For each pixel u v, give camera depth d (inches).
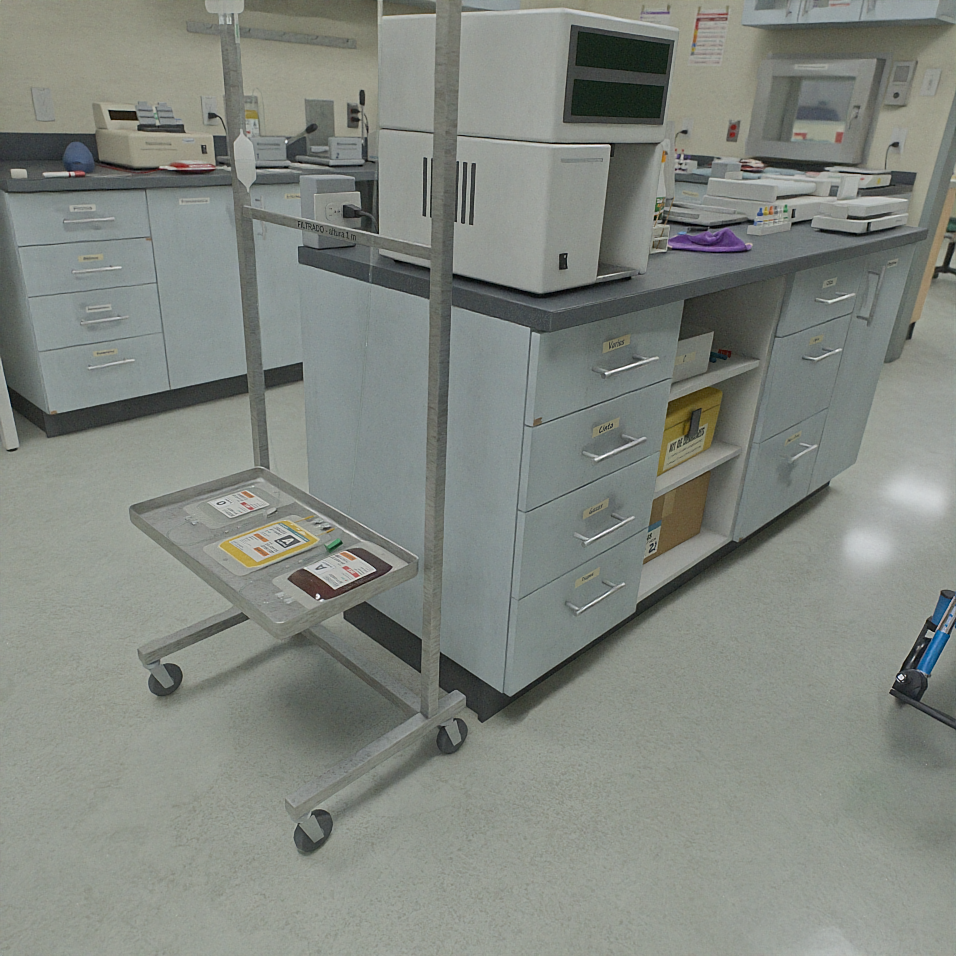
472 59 50.87
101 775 60.32
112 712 66.37
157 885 52.28
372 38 160.07
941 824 59.72
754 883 54.36
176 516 60.86
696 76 184.69
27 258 104.55
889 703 71.72
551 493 58.18
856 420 104.01
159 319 119.73
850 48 161.56
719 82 181.41
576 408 56.89
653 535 81.00
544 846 56.23
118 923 49.85
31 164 118.90
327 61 154.74
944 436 133.36
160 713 66.48
